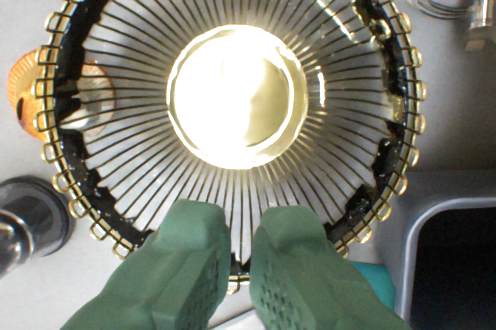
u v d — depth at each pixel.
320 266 0.096
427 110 0.368
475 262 0.373
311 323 0.078
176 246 0.097
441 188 0.321
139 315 0.075
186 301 0.080
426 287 0.339
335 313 0.079
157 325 0.076
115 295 0.082
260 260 0.105
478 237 0.399
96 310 0.077
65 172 0.259
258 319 0.418
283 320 0.093
